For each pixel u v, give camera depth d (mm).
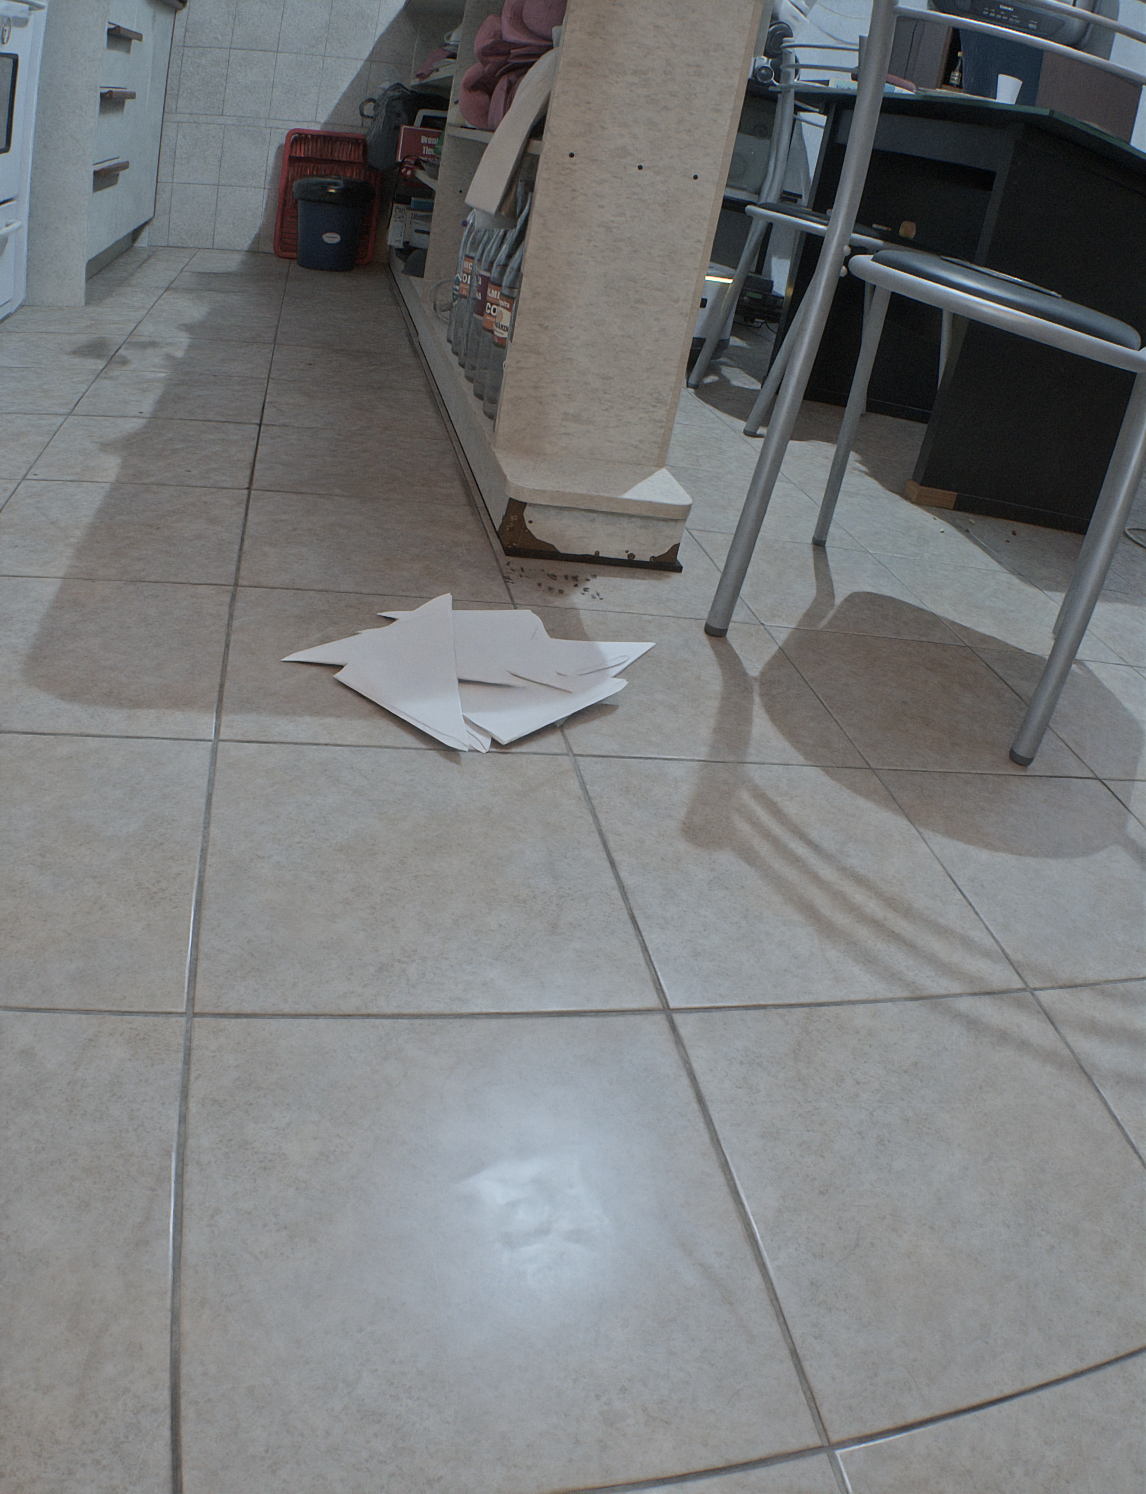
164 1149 544
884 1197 598
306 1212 530
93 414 1564
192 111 2963
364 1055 629
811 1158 617
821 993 745
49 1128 536
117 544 1169
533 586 1255
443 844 815
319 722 928
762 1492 433
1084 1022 760
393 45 2971
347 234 3025
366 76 3015
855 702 1150
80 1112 550
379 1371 462
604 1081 645
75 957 646
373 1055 630
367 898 748
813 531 1640
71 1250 479
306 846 784
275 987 661
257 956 680
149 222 3139
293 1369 454
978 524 1900
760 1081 665
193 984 651
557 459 1381
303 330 2276
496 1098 619
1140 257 1701
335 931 714
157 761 838
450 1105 609
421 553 1282
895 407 2611
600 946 749
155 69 2626
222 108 2980
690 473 1783
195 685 944
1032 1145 647
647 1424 459
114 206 2426
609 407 1375
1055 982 796
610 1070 653
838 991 749
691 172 1215
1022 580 1664
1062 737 1181
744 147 3036
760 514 1169
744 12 1104
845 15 3009
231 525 1264
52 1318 445
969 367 1783
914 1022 734
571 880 806
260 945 689
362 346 2212
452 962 710
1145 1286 553
